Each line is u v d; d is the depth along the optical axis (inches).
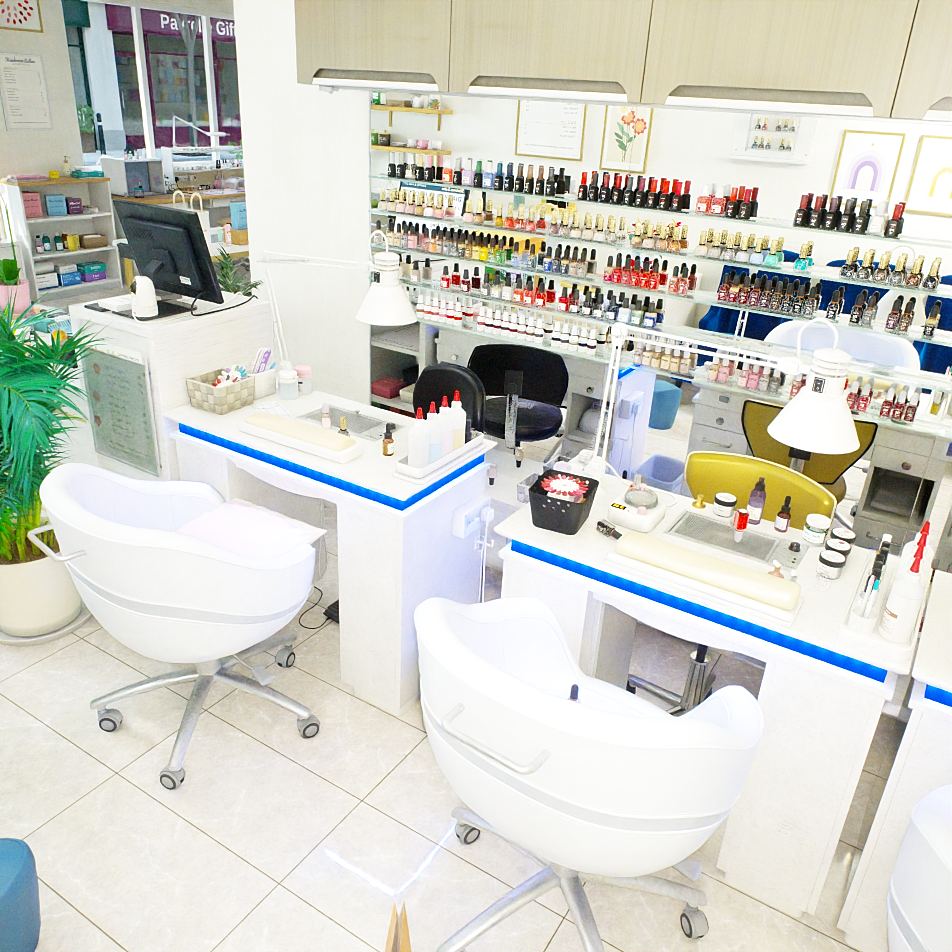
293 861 78.67
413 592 90.64
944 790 57.06
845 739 66.14
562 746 50.29
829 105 72.88
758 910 76.48
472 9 87.47
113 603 76.54
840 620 66.23
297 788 86.84
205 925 72.27
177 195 286.91
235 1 119.75
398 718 97.29
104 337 102.01
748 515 75.94
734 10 74.33
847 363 65.80
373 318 93.38
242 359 108.84
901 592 60.90
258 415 94.44
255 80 122.59
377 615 91.80
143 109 291.10
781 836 72.57
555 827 54.57
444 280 114.04
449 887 76.99
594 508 82.10
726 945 73.12
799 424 66.70
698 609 69.96
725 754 52.13
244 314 107.05
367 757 91.38
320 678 103.11
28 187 259.57
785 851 72.88
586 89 84.42
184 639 77.35
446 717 53.20
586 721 49.29
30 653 104.58
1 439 89.21
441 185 107.94
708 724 51.55
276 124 123.22
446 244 111.68
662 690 97.64
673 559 70.02
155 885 75.58
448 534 93.96
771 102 75.26
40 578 103.49
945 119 68.70
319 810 84.36
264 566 78.98
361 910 74.37
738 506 91.01
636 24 79.18
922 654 62.61
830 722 66.36
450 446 88.85
